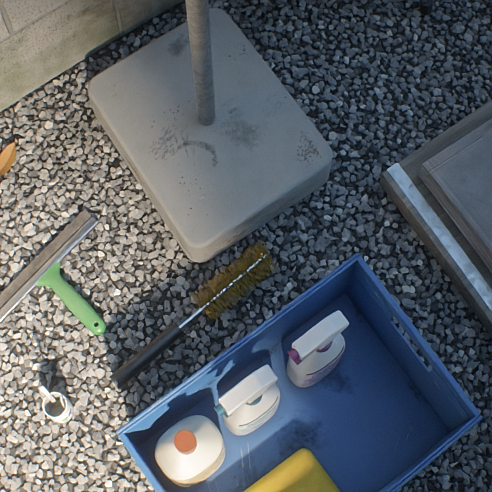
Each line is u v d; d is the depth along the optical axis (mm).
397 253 1488
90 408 1396
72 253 1486
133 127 1462
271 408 1301
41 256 1468
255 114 1471
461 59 1616
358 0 1660
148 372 1412
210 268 1473
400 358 1387
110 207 1507
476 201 1420
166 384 1413
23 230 1493
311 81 1593
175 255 1485
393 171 1486
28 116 1573
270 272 1476
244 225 1429
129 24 1597
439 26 1634
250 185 1428
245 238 1496
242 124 1464
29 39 1441
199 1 1128
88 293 1458
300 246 1488
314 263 1476
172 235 1497
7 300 1443
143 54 1510
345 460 1362
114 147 1547
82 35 1532
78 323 1445
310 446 1370
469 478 1357
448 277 1470
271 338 1351
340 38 1623
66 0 1417
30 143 1545
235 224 1408
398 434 1376
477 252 1433
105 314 1451
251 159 1443
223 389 1400
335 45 1620
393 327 1327
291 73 1603
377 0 1654
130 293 1457
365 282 1322
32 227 1497
